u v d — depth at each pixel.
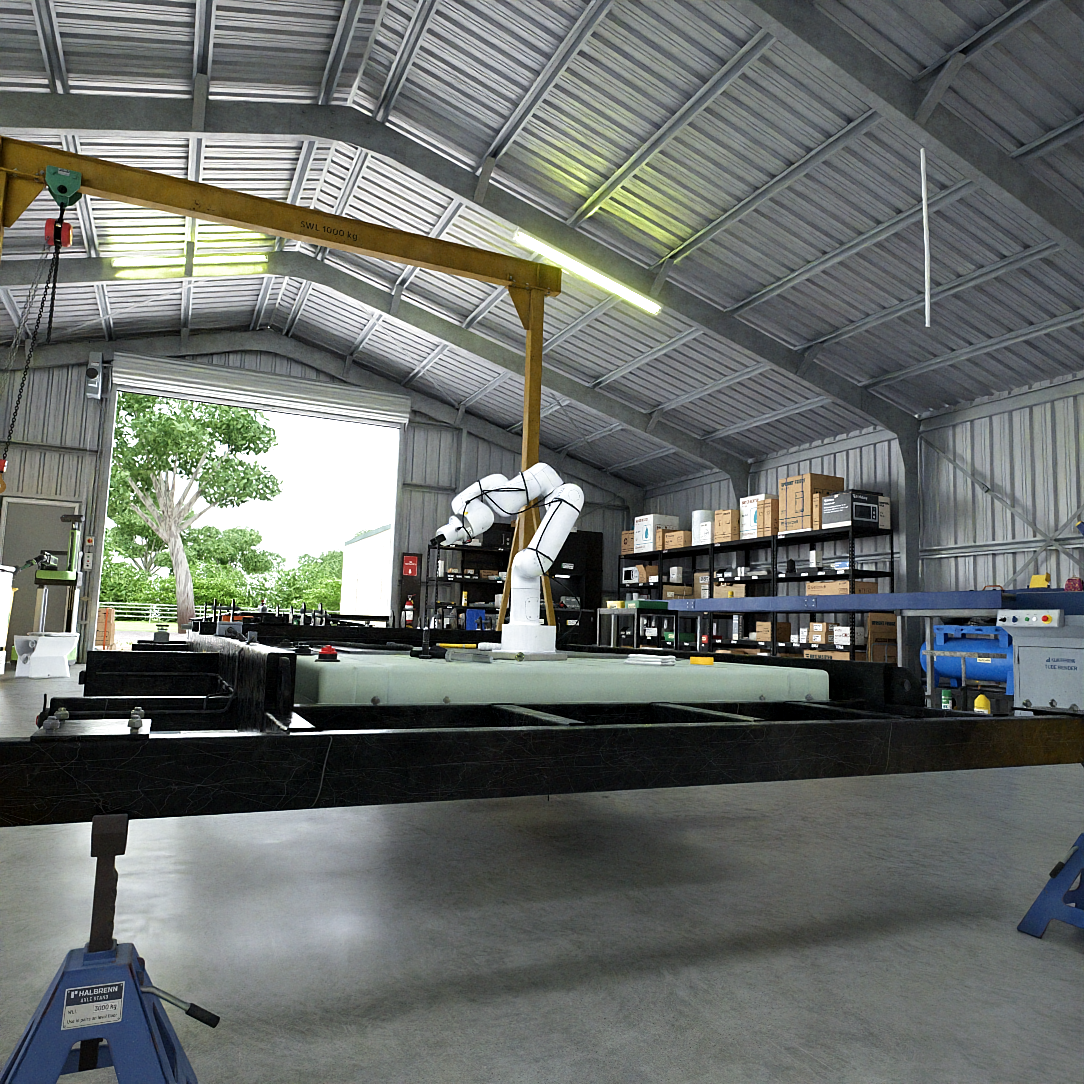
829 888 2.139
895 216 6.115
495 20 5.428
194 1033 1.287
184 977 1.485
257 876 2.077
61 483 10.495
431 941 1.692
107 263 8.248
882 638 8.464
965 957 1.703
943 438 8.637
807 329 7.937
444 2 5.368
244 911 1.827
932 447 8.662
